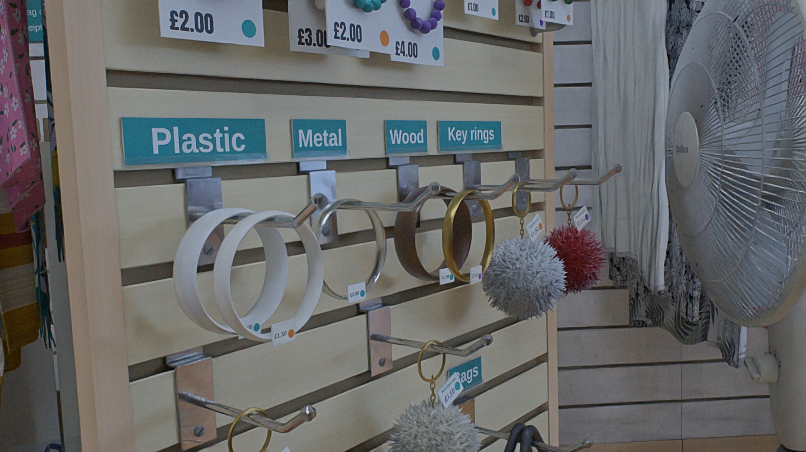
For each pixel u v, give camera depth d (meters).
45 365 0.955
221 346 0.470
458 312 0.658
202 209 0.440
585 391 1.838
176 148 0.425
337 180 0.532
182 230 0.433
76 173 0.381
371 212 0.522
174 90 0.426
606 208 1.585
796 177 0.837
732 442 1.864
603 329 1.824
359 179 0.550
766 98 0.724
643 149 1.332
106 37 0.392
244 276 0.470
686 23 1.310
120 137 0.400
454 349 0.527
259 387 0.483
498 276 0.615
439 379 0.640
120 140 0.400
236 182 0.462
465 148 0.654
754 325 0.837
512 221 0.725
